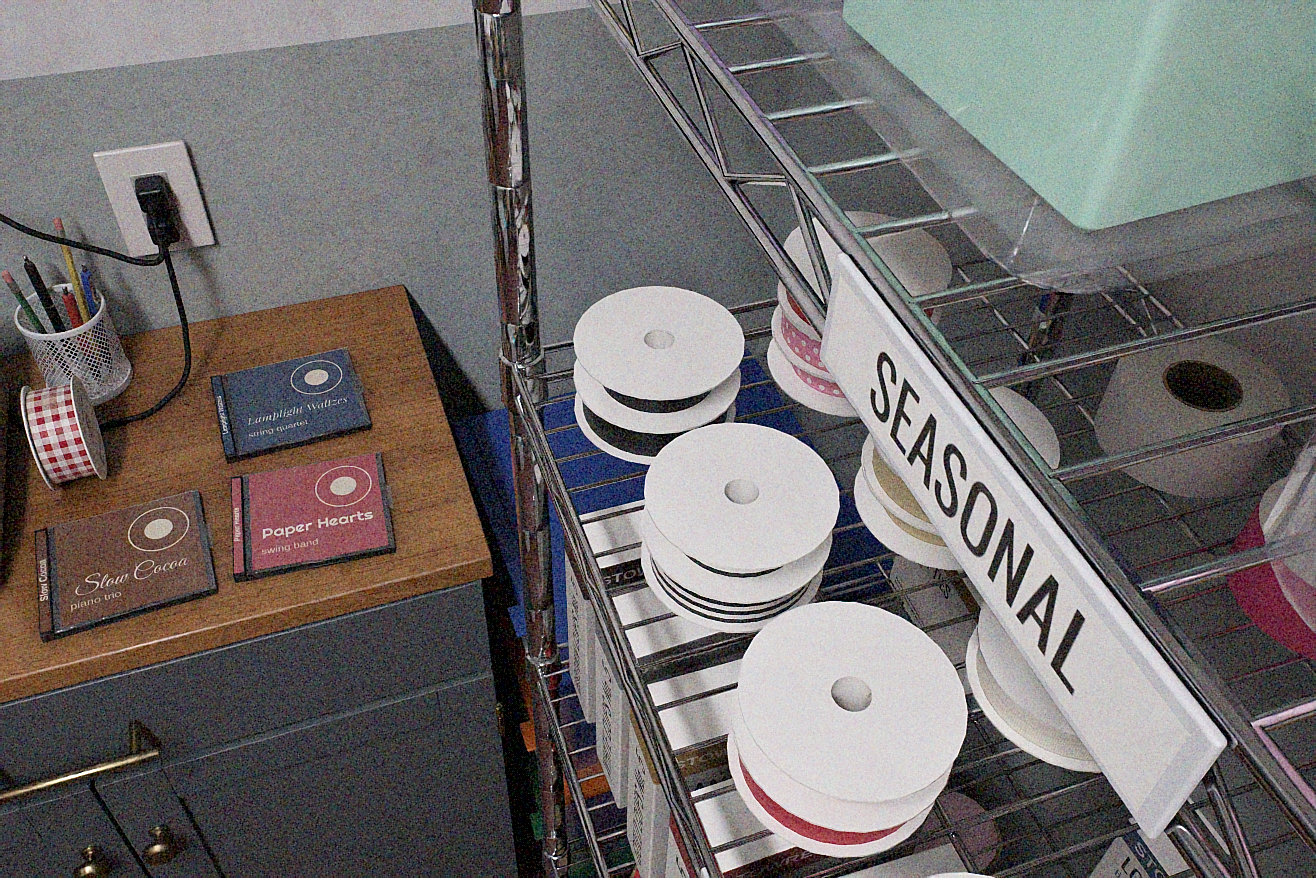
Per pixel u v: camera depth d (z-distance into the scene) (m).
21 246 1.175
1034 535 0.196
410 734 1.239
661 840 0.777
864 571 1.296
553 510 1.344
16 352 1.255
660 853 0.791
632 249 1.442
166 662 1.019
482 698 1.224
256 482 1.112
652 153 1.353
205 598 1.027
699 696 0.568
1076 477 0.199
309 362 1.235
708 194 1.423
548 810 1.167
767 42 1.303
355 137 1.214
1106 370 0.921
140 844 1.194
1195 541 0.652
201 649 1.020
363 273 1.332
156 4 1.060
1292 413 0.211
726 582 0.580
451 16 1.159
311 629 1.052
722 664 0.746
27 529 1.078
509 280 0.689
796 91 1.343
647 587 0.788
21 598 1.023
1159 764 0.177
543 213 1.359
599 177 1.351
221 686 1.064
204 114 1.144
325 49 1.140
